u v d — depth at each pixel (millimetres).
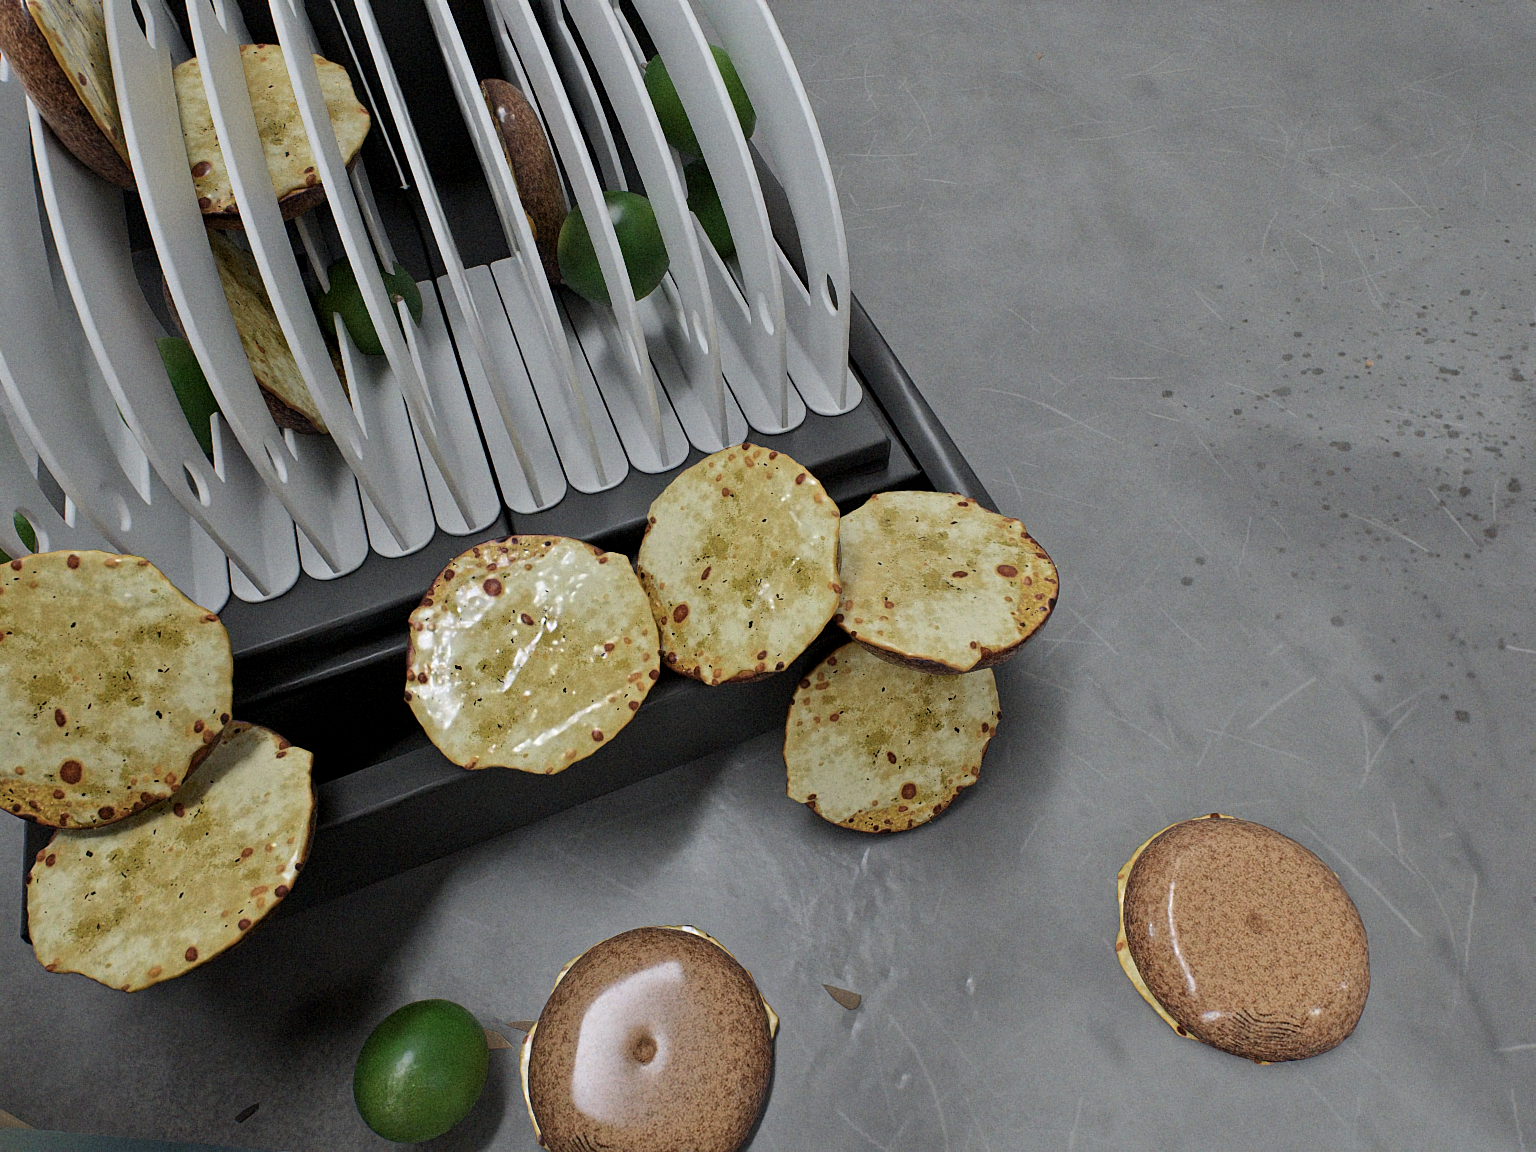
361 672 439
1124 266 682
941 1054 409
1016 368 630
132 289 386
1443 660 505
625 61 382
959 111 793
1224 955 404
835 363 456
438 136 577
